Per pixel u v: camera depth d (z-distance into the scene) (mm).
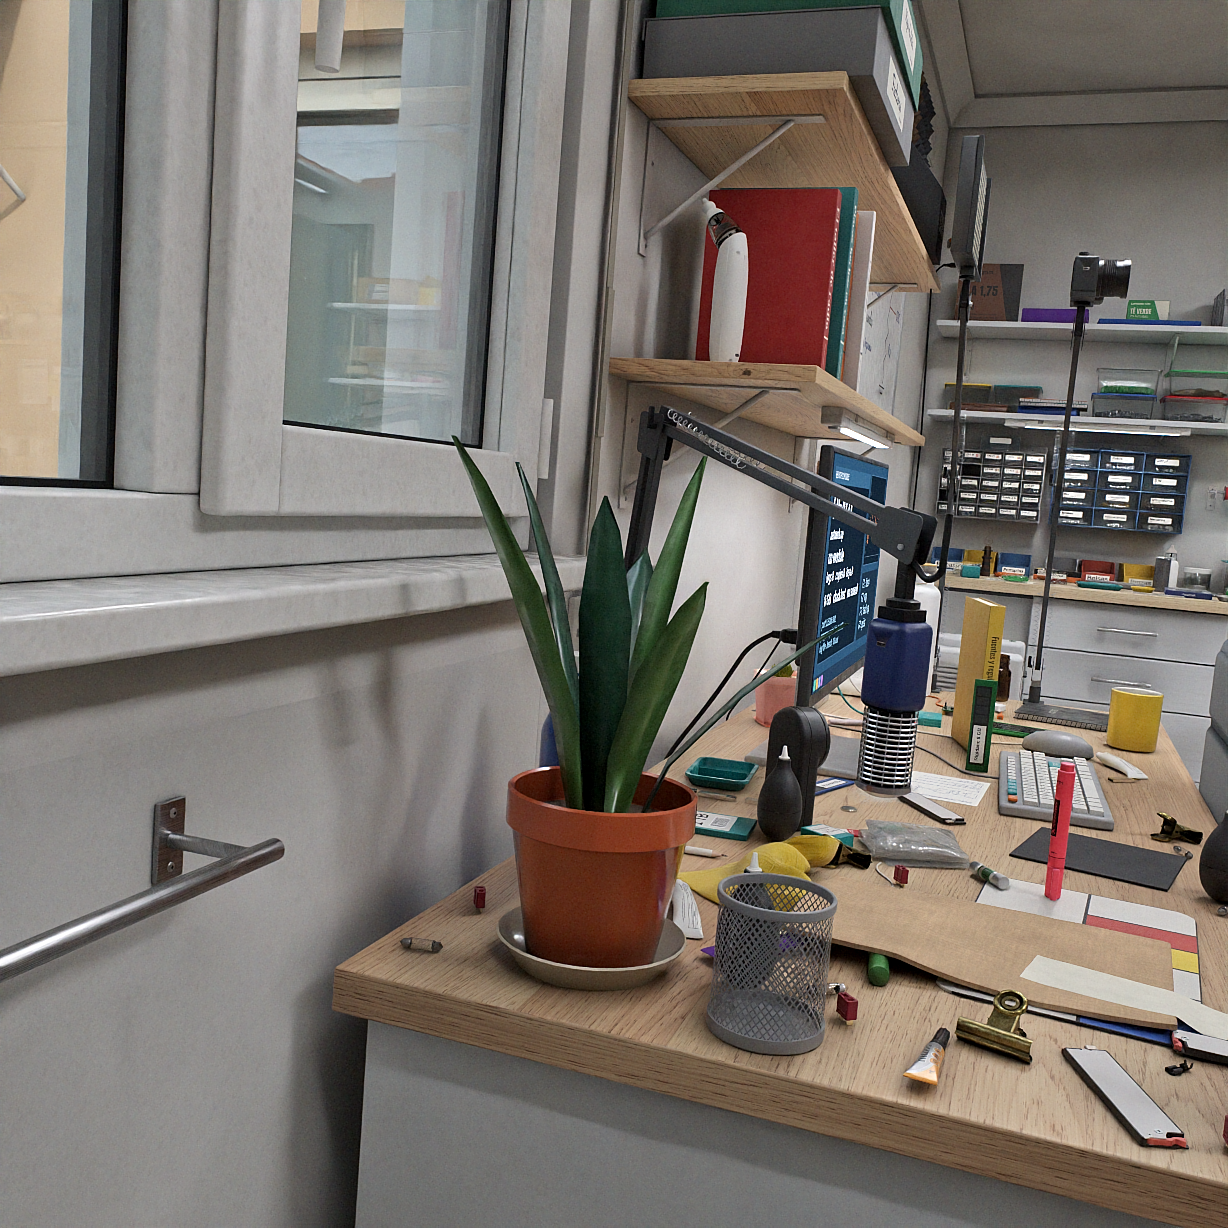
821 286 1423
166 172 716
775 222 1436
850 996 861
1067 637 3785
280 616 725
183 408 750
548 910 883
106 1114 719
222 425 758
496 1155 874
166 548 749
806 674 1470
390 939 945
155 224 718
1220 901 1206
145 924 732
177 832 744
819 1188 794
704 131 1436
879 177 1578
